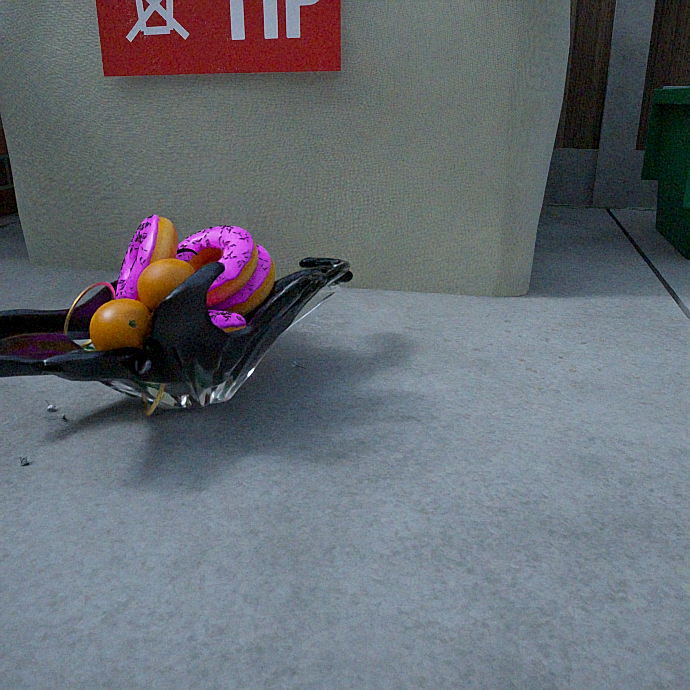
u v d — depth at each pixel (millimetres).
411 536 426
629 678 317
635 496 466
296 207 939
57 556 406
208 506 457
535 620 355
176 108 917
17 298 940
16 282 1023
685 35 1553
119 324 480
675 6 1537
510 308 885
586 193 1741
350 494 471
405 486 481
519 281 932
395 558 405
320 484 484
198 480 489
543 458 517
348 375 673
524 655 332
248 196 950
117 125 957
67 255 1095
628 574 388
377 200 911
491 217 889
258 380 662
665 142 1326
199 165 947
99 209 1035
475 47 807
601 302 911
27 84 986
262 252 669
